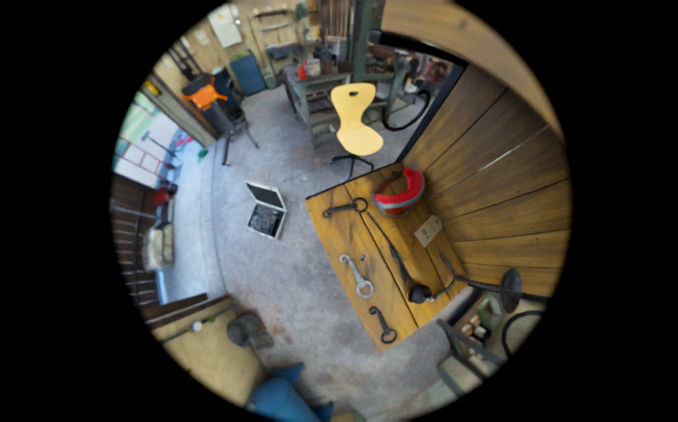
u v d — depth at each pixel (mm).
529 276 92
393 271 255
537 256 82
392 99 1364
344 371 660
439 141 216
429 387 508
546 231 71
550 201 63
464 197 210
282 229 1146
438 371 584
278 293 932
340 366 683
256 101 2033
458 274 246
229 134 1456
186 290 801
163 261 768
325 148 1505
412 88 2195
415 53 1851
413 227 292
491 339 512
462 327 633
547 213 68
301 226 1164
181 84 759
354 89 755
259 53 1585
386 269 257
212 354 378
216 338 491
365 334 818
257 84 2009
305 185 1316
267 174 1358
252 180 1328
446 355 657
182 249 968
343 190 322
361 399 509
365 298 233
